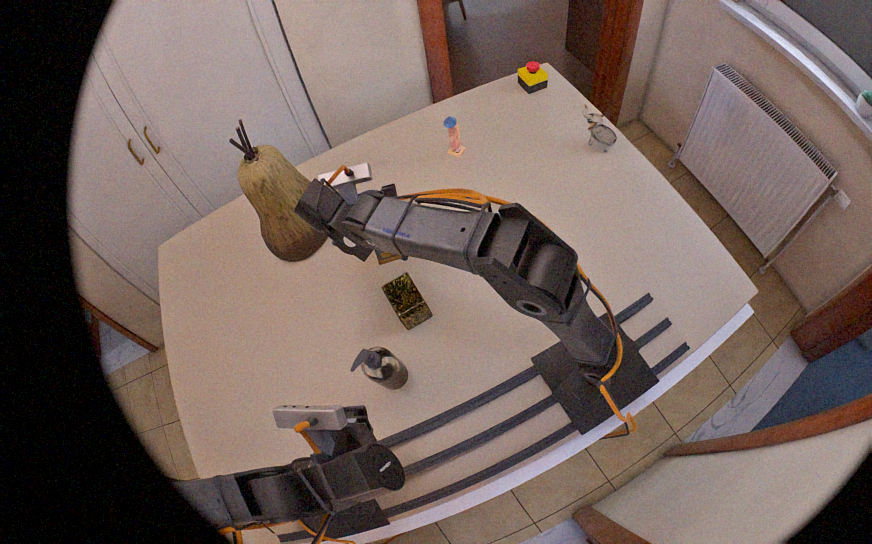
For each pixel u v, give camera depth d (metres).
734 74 1.495
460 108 1.188
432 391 0.736
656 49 1.902
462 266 0.458
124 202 0.892
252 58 0.937
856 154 1.075
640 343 0.768
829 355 1.412
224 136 1.047
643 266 0.890
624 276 0.878
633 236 0.936
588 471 1.261
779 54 1.255
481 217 0.454
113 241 0.929
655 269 0.885
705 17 1.520
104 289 0.983
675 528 0.568
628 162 1.065
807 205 1.296
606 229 0.948
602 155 1.079
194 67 0.825
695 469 0.876
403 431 0.667
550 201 0.995
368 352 0.607
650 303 0.838
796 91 1.256
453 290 0.865
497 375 0.757
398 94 1.343
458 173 1.047
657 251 0.911
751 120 1.428
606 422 0.695
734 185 1.666
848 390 1.273
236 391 0.692
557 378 0.727
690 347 0.773
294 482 0.284
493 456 0.659
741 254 1.784
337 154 1.095
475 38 2.803
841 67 1.036
